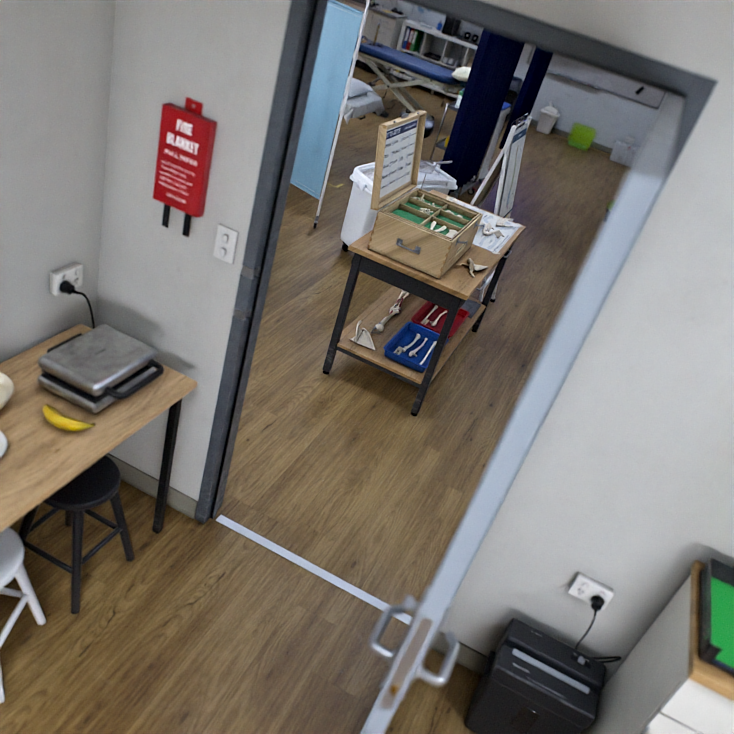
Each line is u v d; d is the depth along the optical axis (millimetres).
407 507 3327
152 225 2382
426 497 3419
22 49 1864
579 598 2354
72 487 2323
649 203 841
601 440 2079
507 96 10876
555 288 6015
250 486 3175
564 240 7113
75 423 2095
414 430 3839
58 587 2521
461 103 5361
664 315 1857
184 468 2837
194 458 2789
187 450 2785
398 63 9193
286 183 2233
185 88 2117
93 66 2115
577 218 7849
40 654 2307
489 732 2441
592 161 10390
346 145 7838
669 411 1962
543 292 5876
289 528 3030
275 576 2805
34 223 2173
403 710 2476
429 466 3619
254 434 3471
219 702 2330
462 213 3934
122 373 2217
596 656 2431
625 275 1852
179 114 2121
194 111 2134
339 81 5151
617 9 1610
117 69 2179
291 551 2930
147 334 2603
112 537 2527
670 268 1802
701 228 1735
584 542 2253
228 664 2448
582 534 2243
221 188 2216
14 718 2128
